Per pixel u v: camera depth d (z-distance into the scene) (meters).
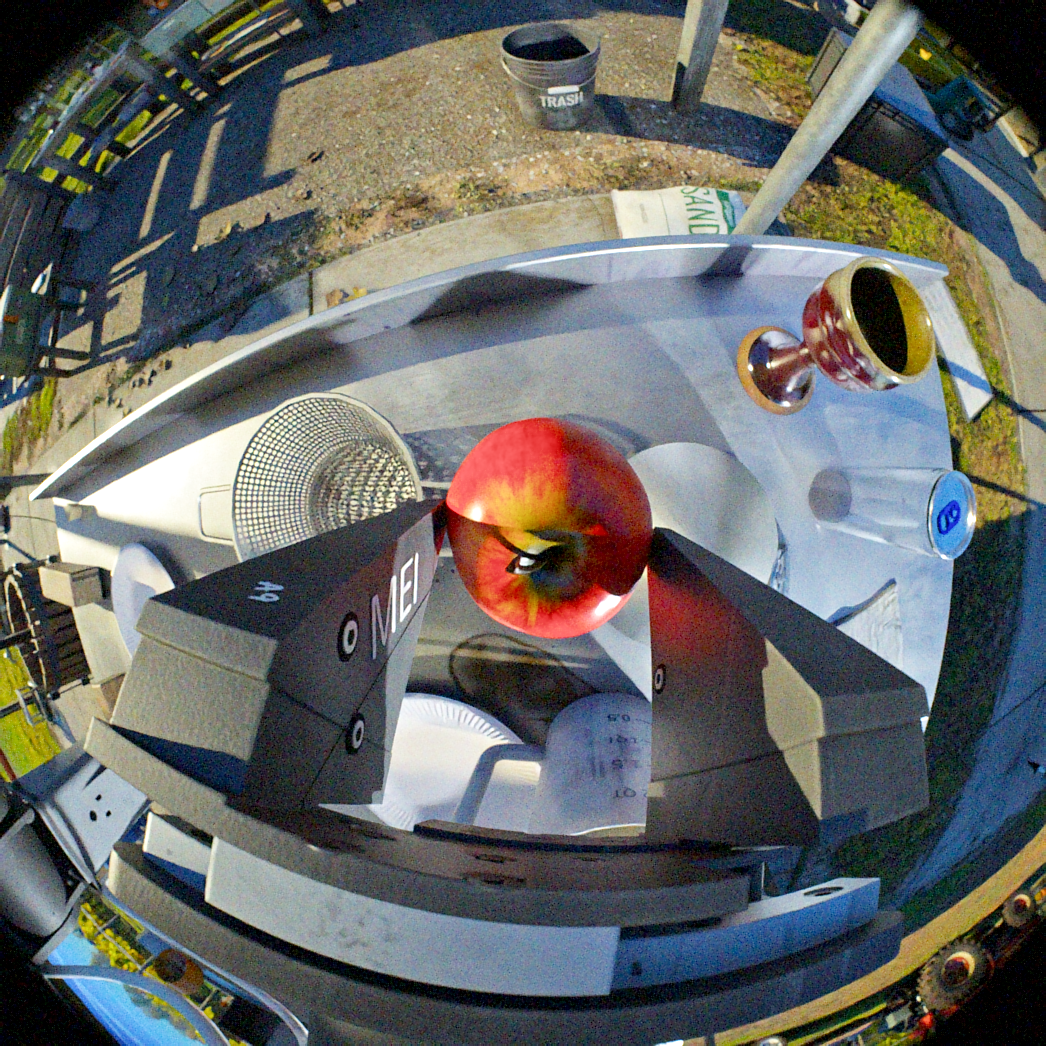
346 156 1.127
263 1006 0.785
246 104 1.124
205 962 0.084
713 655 0.073
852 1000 1.432
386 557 0.078
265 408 0.374
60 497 0.467
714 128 0.933
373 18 0.961
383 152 1.110
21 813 0.059
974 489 0.956
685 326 0.313
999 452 0.903
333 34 1.000
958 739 1.058
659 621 0.108
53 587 0.407
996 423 0.879
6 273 1.161
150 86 0.738
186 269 1.281
